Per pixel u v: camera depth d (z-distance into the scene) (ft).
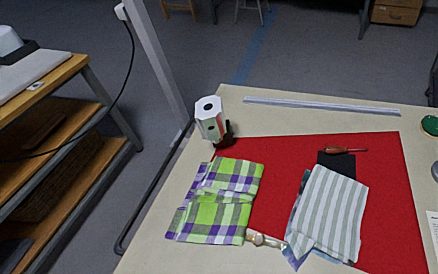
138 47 7.521
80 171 4.043
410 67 7.535
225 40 8.079
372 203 2.131
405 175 2.345
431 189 2.263
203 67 6.978
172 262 1.752
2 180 3.010
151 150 4.939
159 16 9.029
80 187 3.910
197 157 2.373
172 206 2.030
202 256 1.787
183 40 7.942
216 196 2.076
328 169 2.228
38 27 8.042
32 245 3.312
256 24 8.987
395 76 7.161
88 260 3.567
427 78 7.176
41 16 8.570
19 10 8.795
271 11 9.840
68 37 7.713
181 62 7.091
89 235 3.797
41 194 3.447
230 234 1.867
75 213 3.677
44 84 3.066
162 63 3.960
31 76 3.035
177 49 7.556
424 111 3.001
